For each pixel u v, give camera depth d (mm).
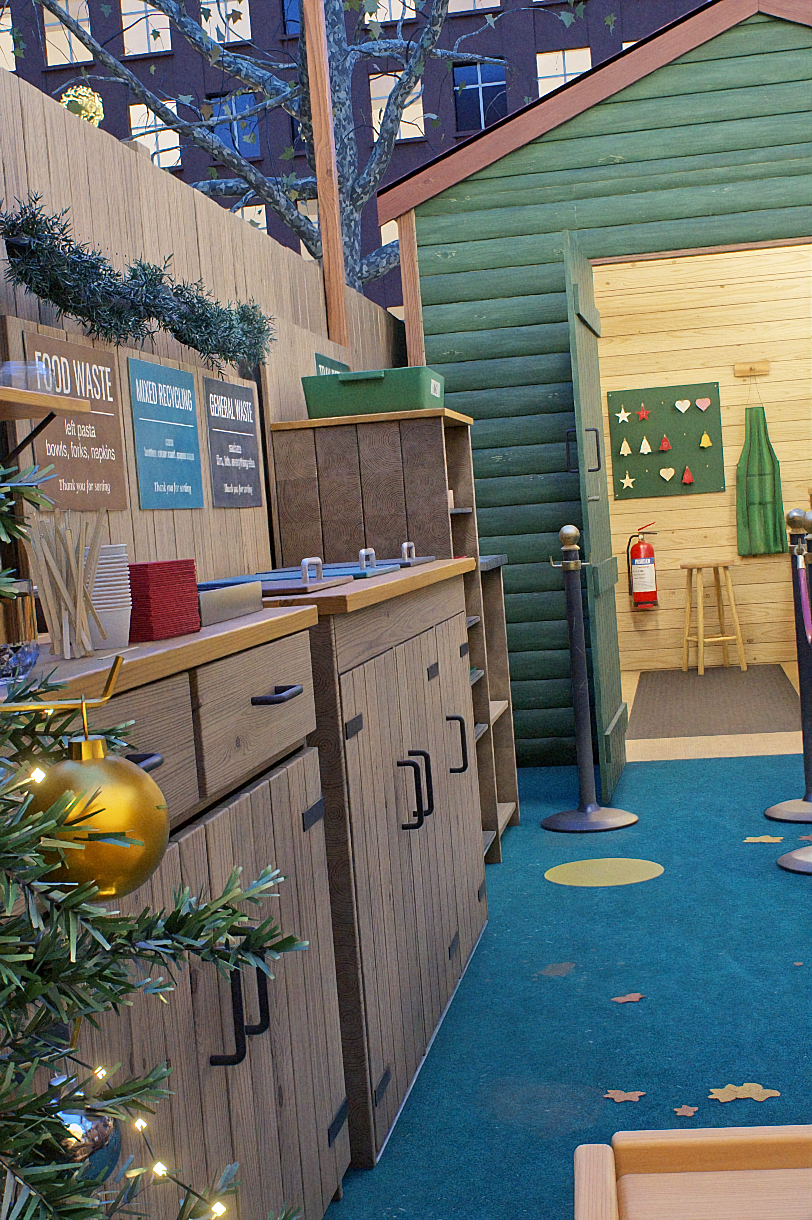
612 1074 2897
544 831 5124
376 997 2655
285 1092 2093
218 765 1895
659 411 9594
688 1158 628
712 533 9603
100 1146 869
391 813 2887
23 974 496
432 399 4347
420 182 6283
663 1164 629
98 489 2908
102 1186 1459
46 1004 537
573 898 4219
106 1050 1489
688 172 6150
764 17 6067
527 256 6277
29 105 2931
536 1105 2774
